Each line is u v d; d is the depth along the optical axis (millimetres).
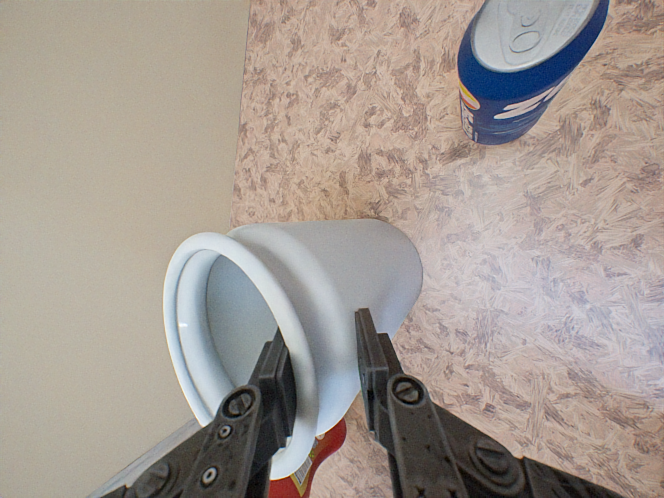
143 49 275
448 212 239
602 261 183
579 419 202
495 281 224
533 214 202
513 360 224
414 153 250
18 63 211
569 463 210
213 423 59
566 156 186
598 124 175
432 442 51
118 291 337
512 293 217
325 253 120
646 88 161
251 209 415
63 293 288
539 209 200
